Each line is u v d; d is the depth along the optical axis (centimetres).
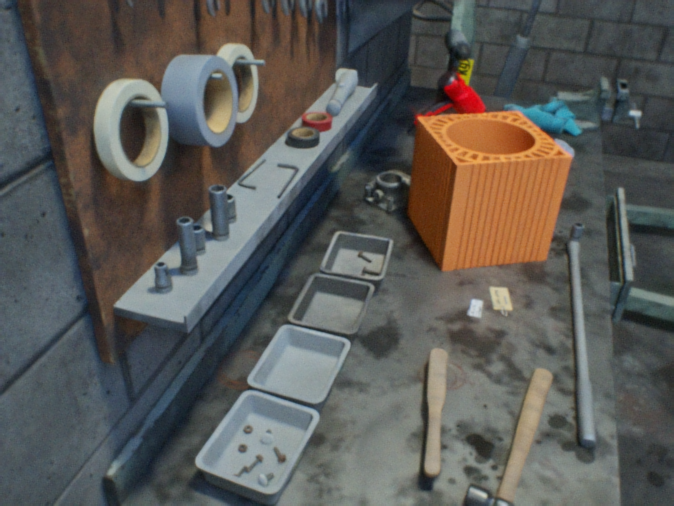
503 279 136.4
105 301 76.3
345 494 91.6
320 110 132.2
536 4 249.1
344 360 114.4
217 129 84.0
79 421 79.3
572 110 206.2
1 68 57.1
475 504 88.9
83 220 69.4
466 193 128.5
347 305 126.8
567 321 125.4
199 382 106.1
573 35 377.8
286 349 115.5
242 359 113.8
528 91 402.5
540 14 377.3
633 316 272.1
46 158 65.2
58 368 73.3
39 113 62.6
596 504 91.5
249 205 98.9
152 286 81.2
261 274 125.0
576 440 101.0
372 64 185.2
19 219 62.8
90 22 64.3
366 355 115.7
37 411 71.2
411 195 152.9
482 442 100.1
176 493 90.9
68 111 63.8
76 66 63.6
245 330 120.3
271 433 99.8
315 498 90.9
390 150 188.5
